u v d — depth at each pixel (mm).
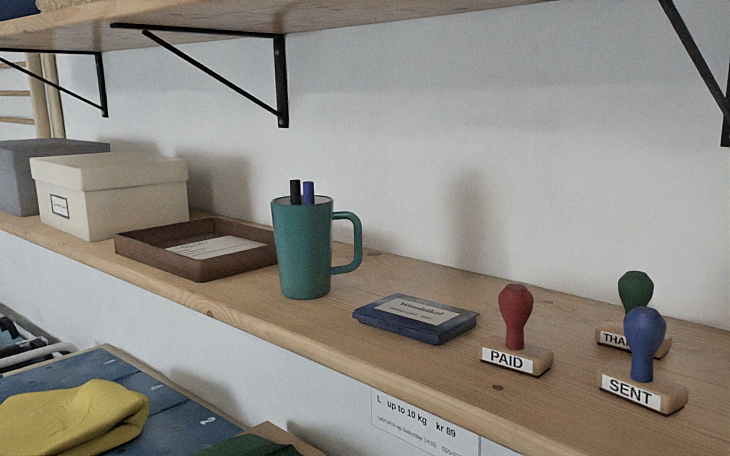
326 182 1027
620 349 589
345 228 1013
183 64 1271
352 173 980
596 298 730
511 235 795
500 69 769
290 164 1085
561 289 759
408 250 923
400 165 907
